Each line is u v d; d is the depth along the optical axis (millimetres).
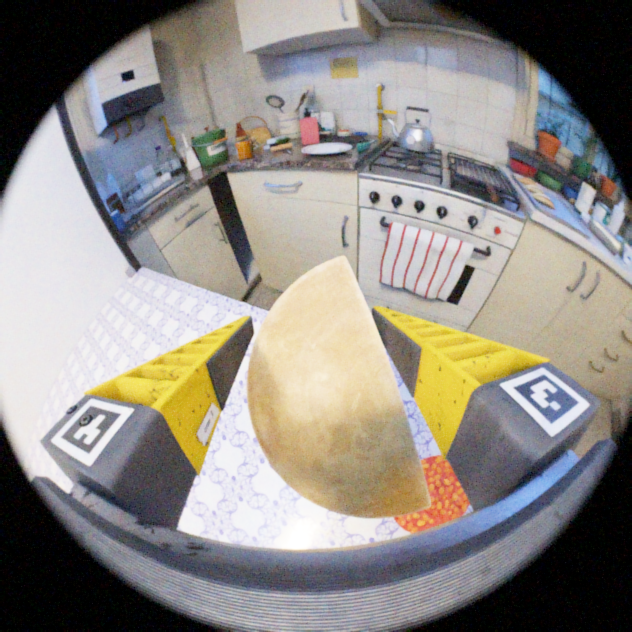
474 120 644
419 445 275
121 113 514
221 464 282
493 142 671
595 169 254
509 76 345
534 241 493
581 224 367
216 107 1108
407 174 629
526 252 537
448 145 823
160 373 57
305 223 939
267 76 850
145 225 696
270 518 228
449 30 294
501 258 596
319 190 785
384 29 440
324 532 211
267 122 1126
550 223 399
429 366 59
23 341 263
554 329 633
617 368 414
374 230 791
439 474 235
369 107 851
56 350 390
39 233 270
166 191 793
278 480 266
